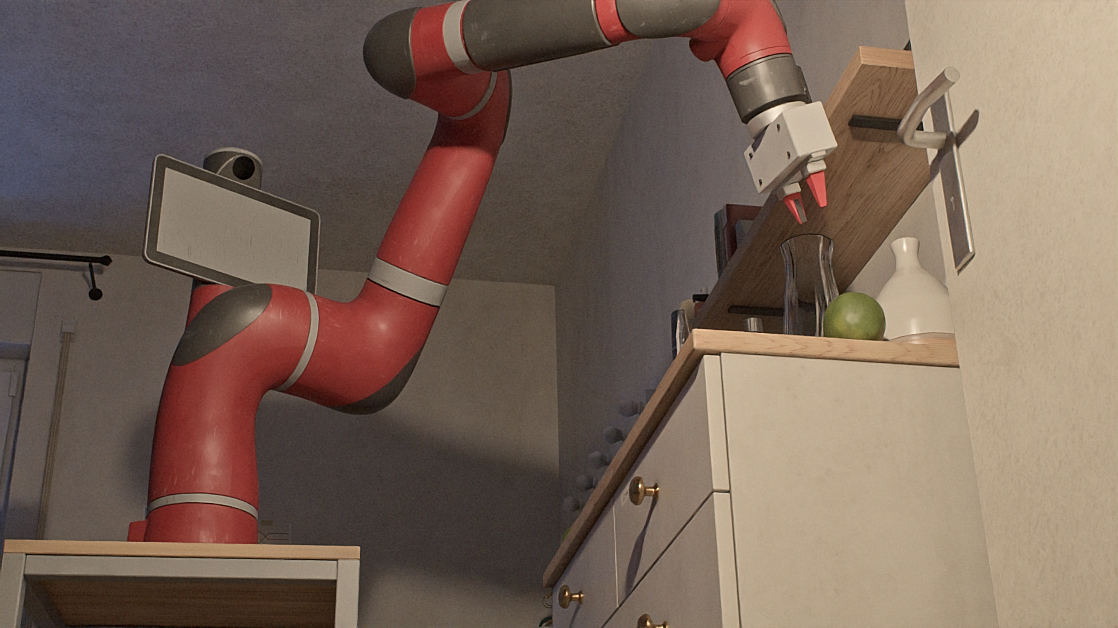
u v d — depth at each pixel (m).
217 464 1.861
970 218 1.600
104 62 3.956
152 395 4.688
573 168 4.470
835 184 2.166
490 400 4.901
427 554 4.634
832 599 1.531
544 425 4.899
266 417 4.728
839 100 1.979
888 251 2.300
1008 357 1.496
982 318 1.557
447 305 5.022
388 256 2.008
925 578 1.562
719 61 1.761
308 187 4.533
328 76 4.033
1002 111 1.543
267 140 4.301
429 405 4.852
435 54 1.820
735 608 1.509
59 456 4.548
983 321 1.554
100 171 4.428
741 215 2.597
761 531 1.549
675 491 1.707
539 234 4.817
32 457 4.531
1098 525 1.313
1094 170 1.358
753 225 2.307
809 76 2.709
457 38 1.795
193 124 4.221
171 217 1.992
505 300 5.072
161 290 4.849
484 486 4.767
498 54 1.776
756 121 1.738
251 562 1.718
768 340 1.643
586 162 4.442
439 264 2.009
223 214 2.049
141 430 4.633
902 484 1.604
